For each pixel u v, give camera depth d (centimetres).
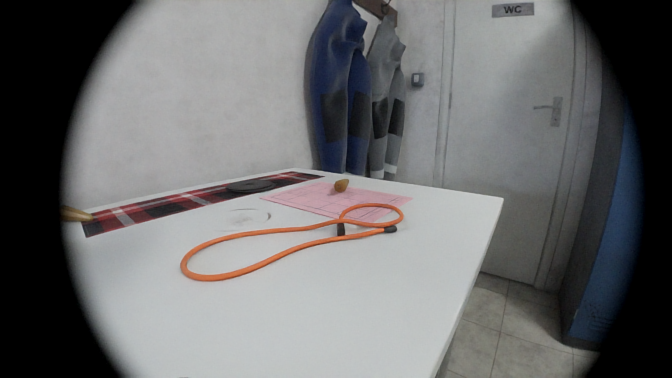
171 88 62.7
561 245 129.2
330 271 30.8
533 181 132.9
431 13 140.9
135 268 29.5
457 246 37.4
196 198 59.5
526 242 141.2
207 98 71.4
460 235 41.2
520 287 143.3
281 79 91.8
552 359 92.5
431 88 152.0
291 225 44.7
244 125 83.1
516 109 130.0
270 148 93.3
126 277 27.4
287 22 88.7
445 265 32.3
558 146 122.2
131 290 25.2
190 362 17.6
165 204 54.3
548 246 133.4
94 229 39.8
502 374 89.1
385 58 130.1
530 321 115.8
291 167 103.2
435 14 139.9
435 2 138.0
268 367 17.9
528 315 120.1
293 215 49.6
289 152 101.0
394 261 33.2
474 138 146.0
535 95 123.1
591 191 108.4
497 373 89.8
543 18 111.2
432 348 19.8
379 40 125.3
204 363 17.7
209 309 23.6
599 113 106.6
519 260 145.3
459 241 39.1
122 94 53.4
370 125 124.7
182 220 46.0
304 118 104.5
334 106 105.4
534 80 121.7
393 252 35.6
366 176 153.1
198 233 40.6
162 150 63.9
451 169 157.7
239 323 22.1
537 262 139.6
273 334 21.1
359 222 42.7
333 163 108.5
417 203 58.0
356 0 115.5
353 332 21.6
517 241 144.0
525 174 134.5
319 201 57.7
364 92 114.9
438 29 141.2
